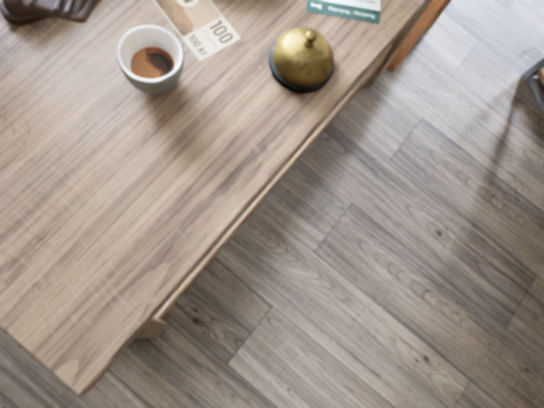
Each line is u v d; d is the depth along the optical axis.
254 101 0.584
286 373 1.321
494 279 1.487
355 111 1.575
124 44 0.523
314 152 1.513
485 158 1.599
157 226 0.526
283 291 1.381
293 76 0.572
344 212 1.474
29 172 0.521
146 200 0.532
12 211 0.507
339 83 0.608
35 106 0.542
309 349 1.348
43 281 0.493
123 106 0.557
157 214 0.529
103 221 0.519
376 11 0.646
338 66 0.615
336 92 0.604
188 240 0.527
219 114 0.573
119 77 0.566
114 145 0.543
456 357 1.404
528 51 1.748
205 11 0.607
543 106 1.661
